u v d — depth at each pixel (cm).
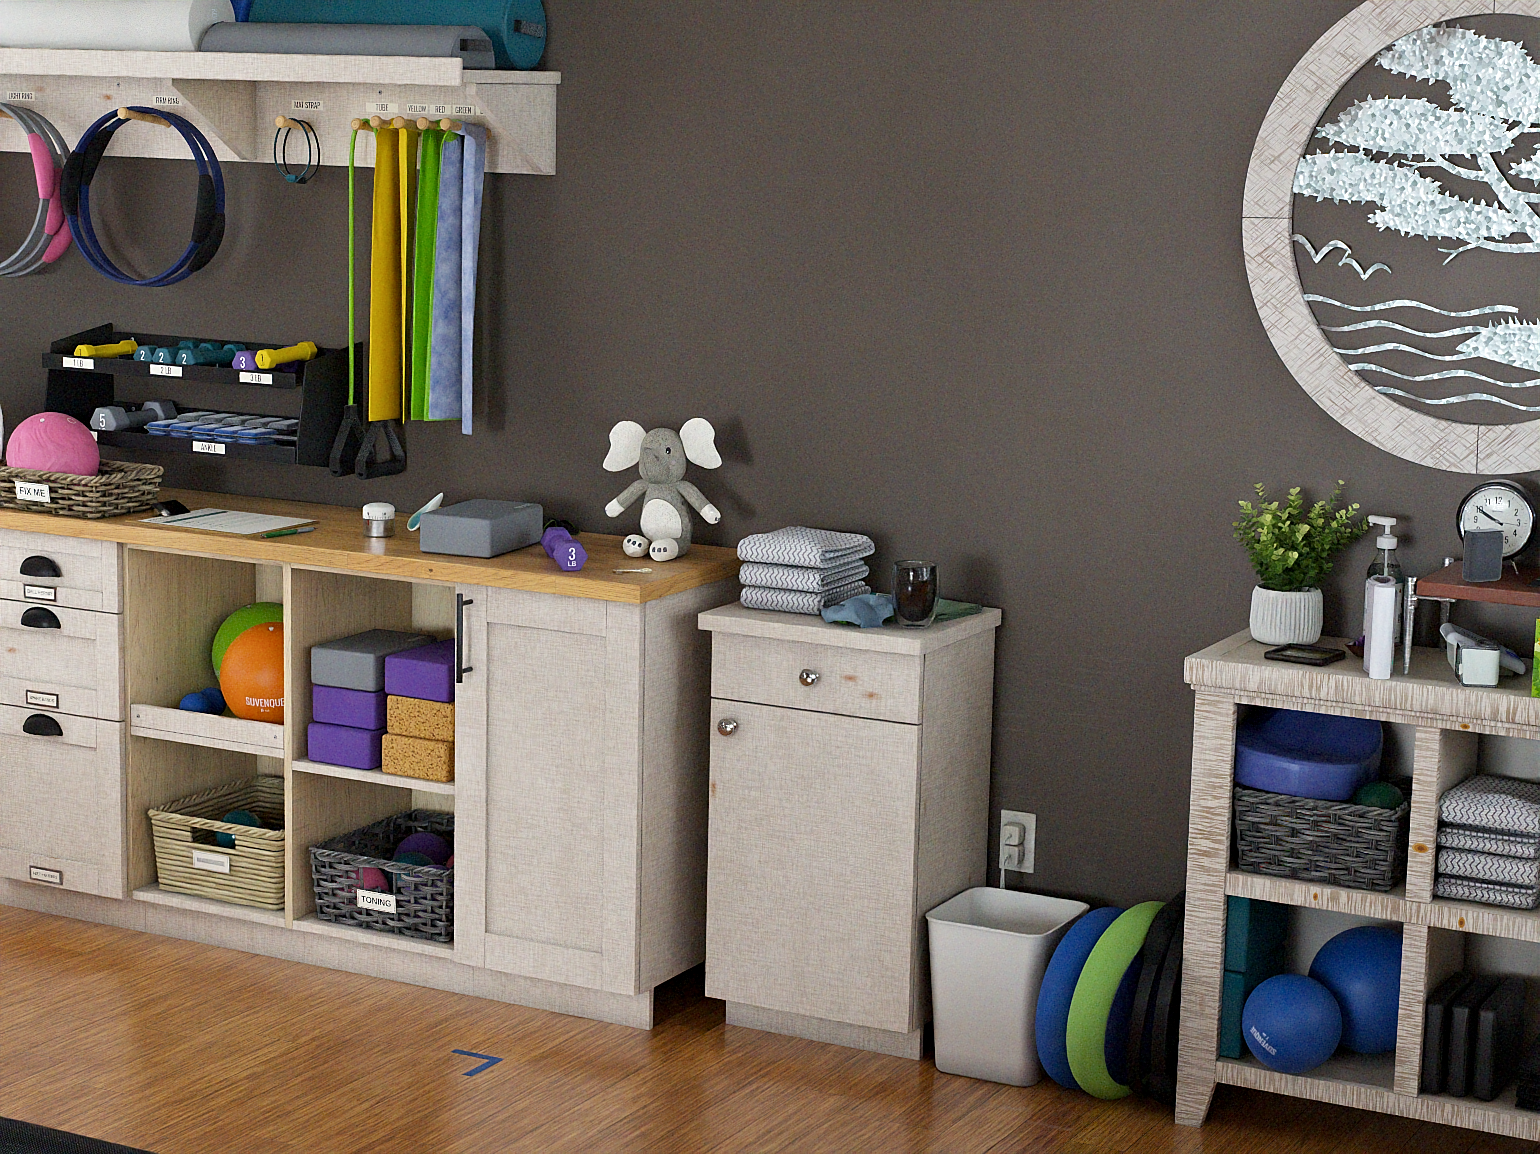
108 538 583.2
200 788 615.1
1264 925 507.6
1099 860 545.5
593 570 541.6
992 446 543.8
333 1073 523.8
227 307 621.1
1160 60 518.4
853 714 526.0
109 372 609.2
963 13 534.5
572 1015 558.7
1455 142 494.8
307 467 617.3
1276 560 500.1
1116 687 539.1
